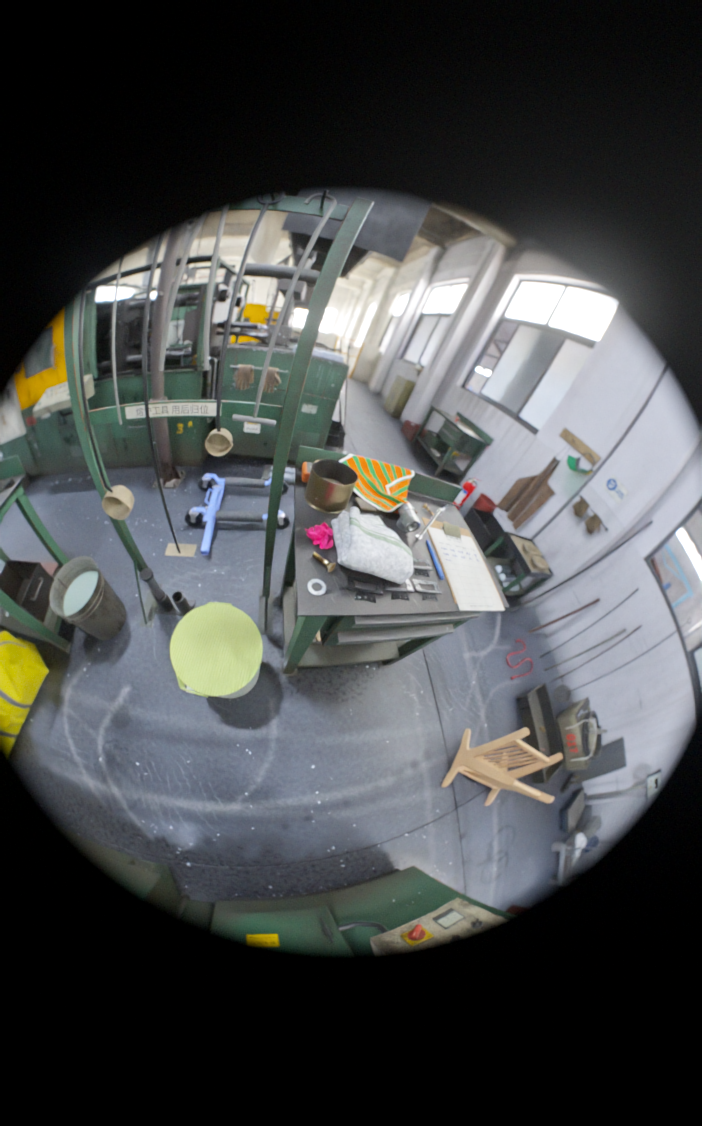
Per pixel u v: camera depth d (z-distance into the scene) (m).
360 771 0.875
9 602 0.277
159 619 0.983
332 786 0.800
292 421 0.530
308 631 0.586
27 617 0.381
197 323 0.779
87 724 0.521
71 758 0.364
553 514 1.700
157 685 0.808
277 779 0.758
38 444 0.737
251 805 0.644
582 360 1.050
